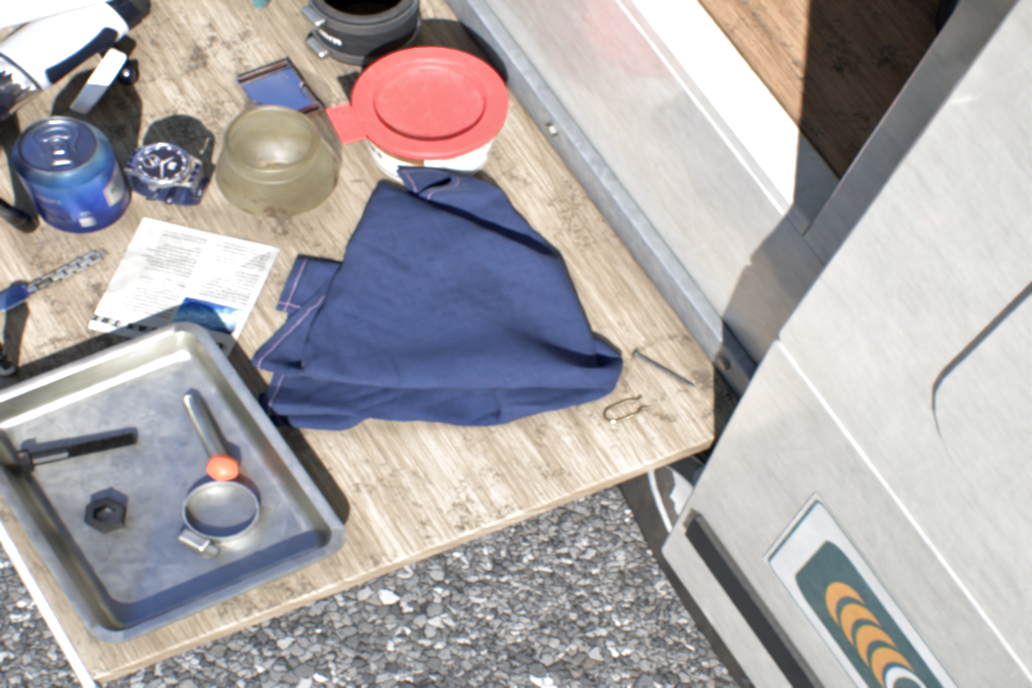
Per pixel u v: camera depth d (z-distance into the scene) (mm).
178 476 1484
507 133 1605
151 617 1440
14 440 1493
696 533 1657
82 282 1548
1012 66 859
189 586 1452
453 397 1509
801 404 1252
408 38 1608
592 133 1533
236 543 1465
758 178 1268
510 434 1505
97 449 1480
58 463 1487
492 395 1513
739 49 1289
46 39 1569
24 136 1468
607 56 1403
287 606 1458
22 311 1538
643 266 1557
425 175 1552
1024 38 841
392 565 1471
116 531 1467
